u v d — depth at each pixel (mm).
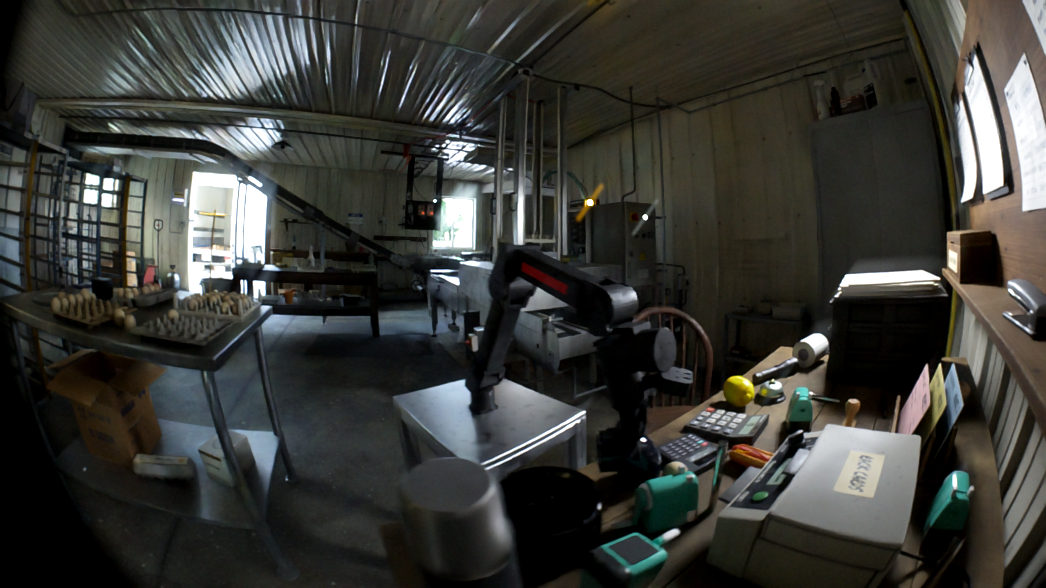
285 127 2979
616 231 2363
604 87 2751
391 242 5780
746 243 2429
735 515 239
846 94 1639
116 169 759
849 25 1518
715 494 354
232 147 3281
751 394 661
